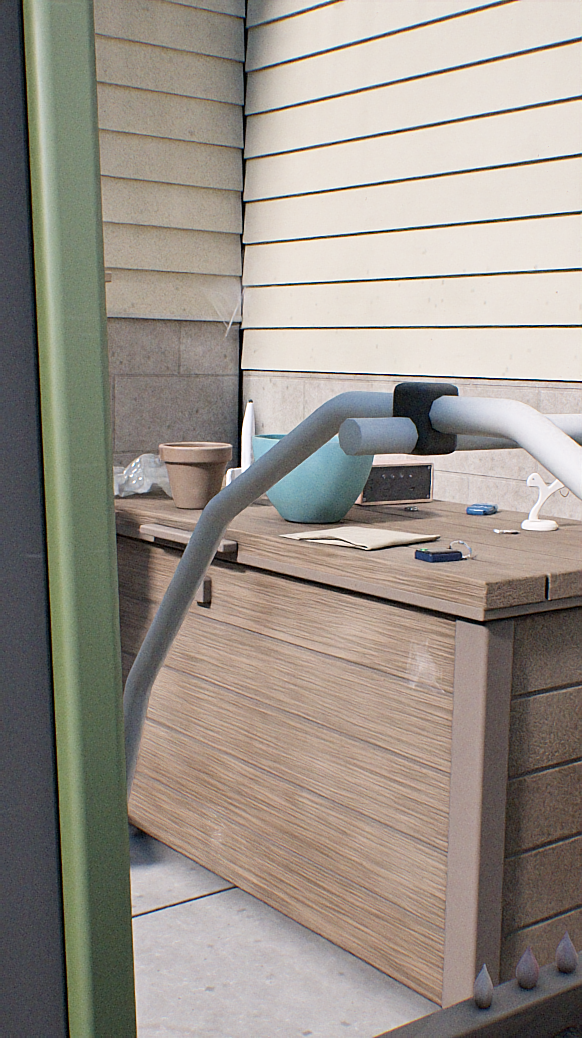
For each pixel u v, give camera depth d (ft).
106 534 0.693
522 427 1.533
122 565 6.761
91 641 0.689
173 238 11.166
